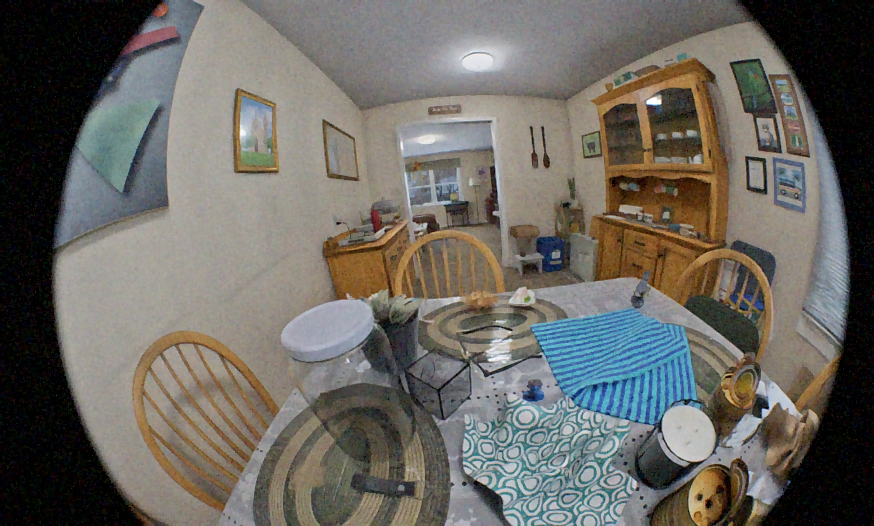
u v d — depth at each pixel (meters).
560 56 1.343
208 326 0.505
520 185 2.883
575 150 2.663
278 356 0.886
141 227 0.223
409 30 1.016
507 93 2.381
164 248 0.328
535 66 1.612
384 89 1.968
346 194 2.013
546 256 2.831
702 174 0.779
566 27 0.889
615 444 0.175
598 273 2.116
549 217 3.046
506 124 2.592
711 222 0.800
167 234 0.339
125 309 0.157
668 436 0.144
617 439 0.180
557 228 3.104
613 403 0.285
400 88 2.020
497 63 1.610
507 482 0.178
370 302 0.460
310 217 1.358
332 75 1.396
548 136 2.654
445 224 7.637
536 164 2.765
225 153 0.569
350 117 2.058
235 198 0.677
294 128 1.078
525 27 0.989
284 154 1.018
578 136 2.488
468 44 1.278
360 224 2.373
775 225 0.349
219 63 0.325
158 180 0.253
